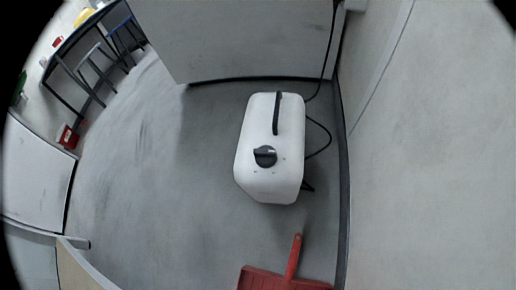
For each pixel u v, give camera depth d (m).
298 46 0.448
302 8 0.309
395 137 0.209
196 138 0.565
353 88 0.385
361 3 0.200
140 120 0.633
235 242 0.452
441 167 0.117
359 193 0.347
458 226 0.087
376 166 0.273
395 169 0.210
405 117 0.179
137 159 0.562
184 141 0.565
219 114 0.591
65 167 0.488
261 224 0.464
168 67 0.511
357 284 0.277
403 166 0.190
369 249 0.263
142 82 0.754
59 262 0.199
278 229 0.458
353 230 0.357
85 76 0.662
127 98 0.723
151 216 0.485
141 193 0.513
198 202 0.492
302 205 0.475
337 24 0.342
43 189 0.285
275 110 0.277
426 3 0.060
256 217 0.471
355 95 0.374
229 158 0.531
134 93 0.726
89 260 0.423
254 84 0.631
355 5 0.210
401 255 0.168
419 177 0.155
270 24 0.372
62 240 0.253
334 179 0.492
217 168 0.523
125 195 0.516
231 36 0.414
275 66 0.543
